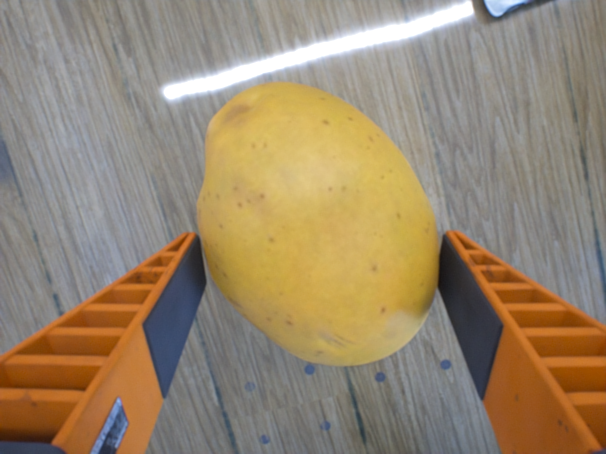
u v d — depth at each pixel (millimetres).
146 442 90
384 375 283
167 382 101
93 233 276
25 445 61
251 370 285
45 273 280
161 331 97
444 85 258
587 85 256
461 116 260
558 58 254
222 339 283
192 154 267
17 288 282
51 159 270
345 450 291
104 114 265
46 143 269
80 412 66
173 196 271
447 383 283
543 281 272
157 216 273
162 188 271
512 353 83
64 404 70
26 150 270
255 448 293
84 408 67
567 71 255
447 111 260
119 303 103
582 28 252
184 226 273
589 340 82
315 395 286
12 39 261
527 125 260
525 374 77
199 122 265
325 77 259
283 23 256
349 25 255
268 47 258
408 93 259
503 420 87
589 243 269
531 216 267
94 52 261
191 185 270
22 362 77
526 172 264
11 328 286
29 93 265
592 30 252
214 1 255
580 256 270
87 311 93
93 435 69
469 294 104
